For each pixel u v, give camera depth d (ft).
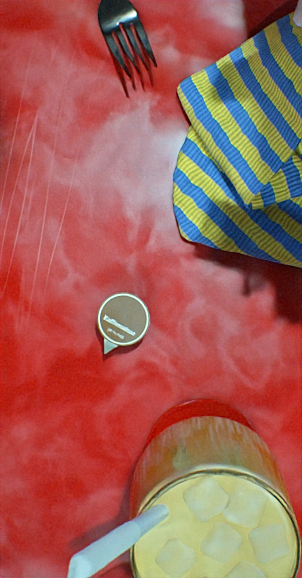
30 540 1.532
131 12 1.533
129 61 1.544
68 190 1.541
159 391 1.535
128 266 1.538
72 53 1.545
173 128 1.542
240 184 1.458
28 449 1.535
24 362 1.537
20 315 1.538
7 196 1.541
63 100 1.544
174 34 1.543
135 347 1.536
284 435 1.533
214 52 1.542
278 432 1.533
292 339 1.535
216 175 1.525
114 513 1.532
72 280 1.539
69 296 1.538
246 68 1.459
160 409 1.534
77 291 1.538
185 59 1.542
